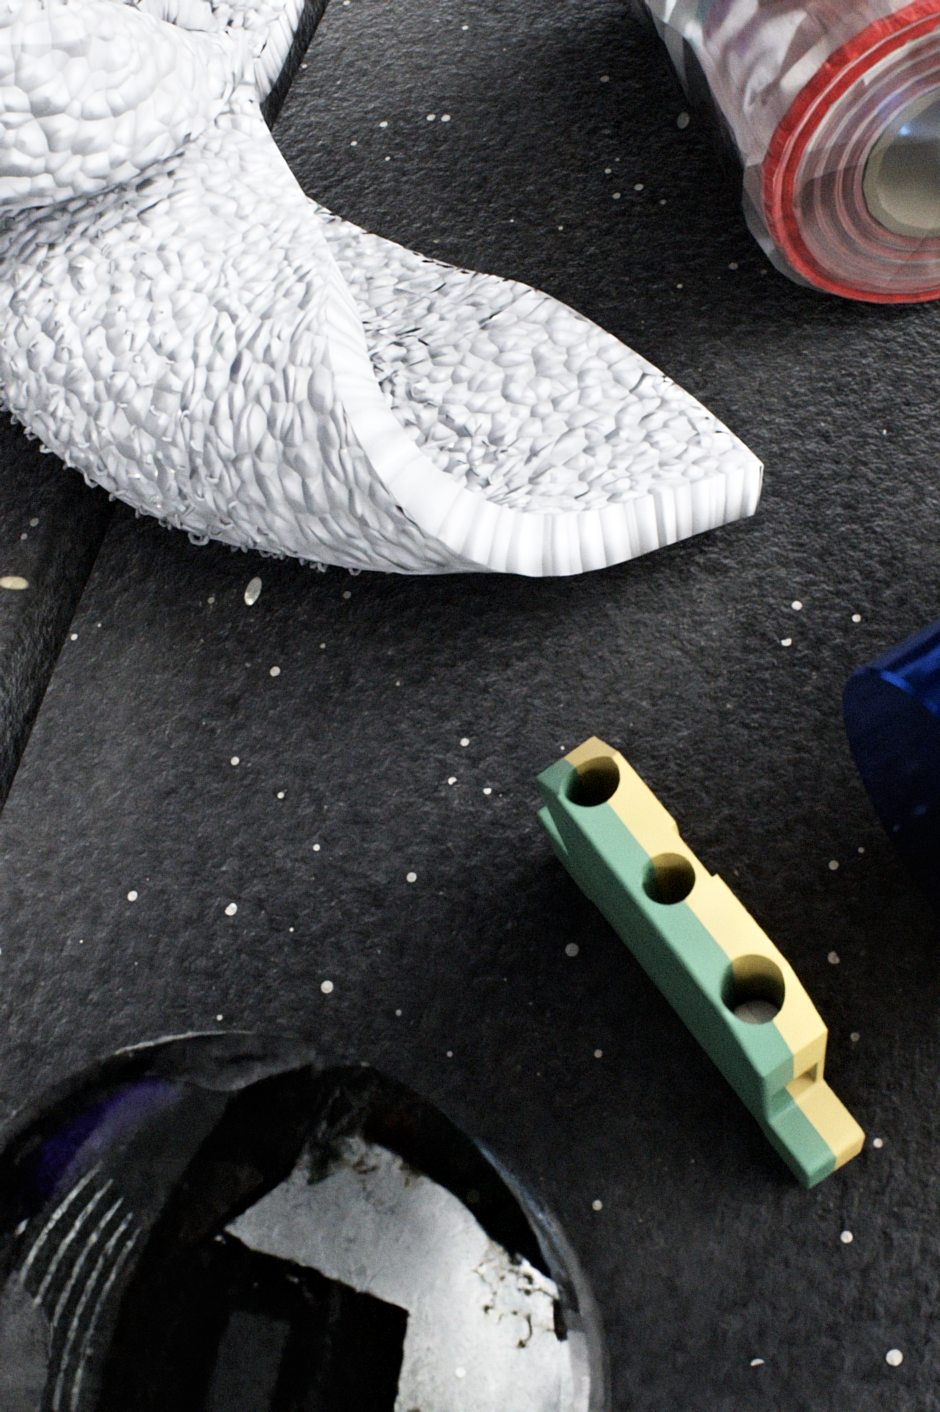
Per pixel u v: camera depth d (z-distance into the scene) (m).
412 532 0.186
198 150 0.224
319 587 0.220
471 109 0.260
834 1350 0.159
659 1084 0.177
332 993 0.192
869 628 0.197
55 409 0.209
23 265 0.214
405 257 0.235
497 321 0.220
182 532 0.231
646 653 0.203
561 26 0.265
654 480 0.195
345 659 0.214
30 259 0.215
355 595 0.218
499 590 0.213
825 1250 0.164
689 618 0.204
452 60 0.267
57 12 0.186
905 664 0.145
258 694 0.215
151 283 0.207
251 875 0.202
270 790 0.207
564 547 0.190
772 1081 0.139
